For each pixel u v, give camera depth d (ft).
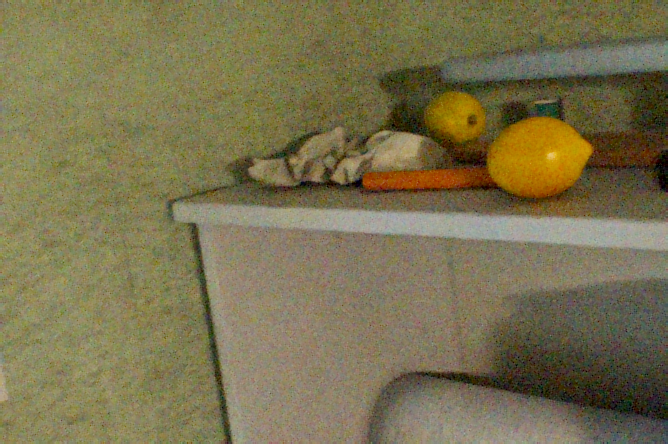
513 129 2.346
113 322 3.158
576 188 2.445
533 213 2.219
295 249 3.384
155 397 3.279
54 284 3.010
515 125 2.359
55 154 2.997
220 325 3.197
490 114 3.820
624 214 2.085
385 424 3.607
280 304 3.346
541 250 3.668
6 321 2.907
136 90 3.186
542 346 3.762
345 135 3.848
